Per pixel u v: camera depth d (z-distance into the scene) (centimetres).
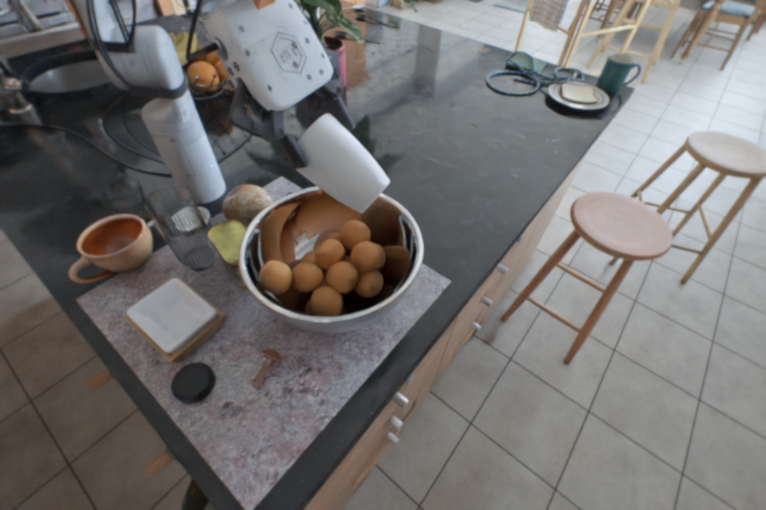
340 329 49.4
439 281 67.3
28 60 122.6
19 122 97.8
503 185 86.6
